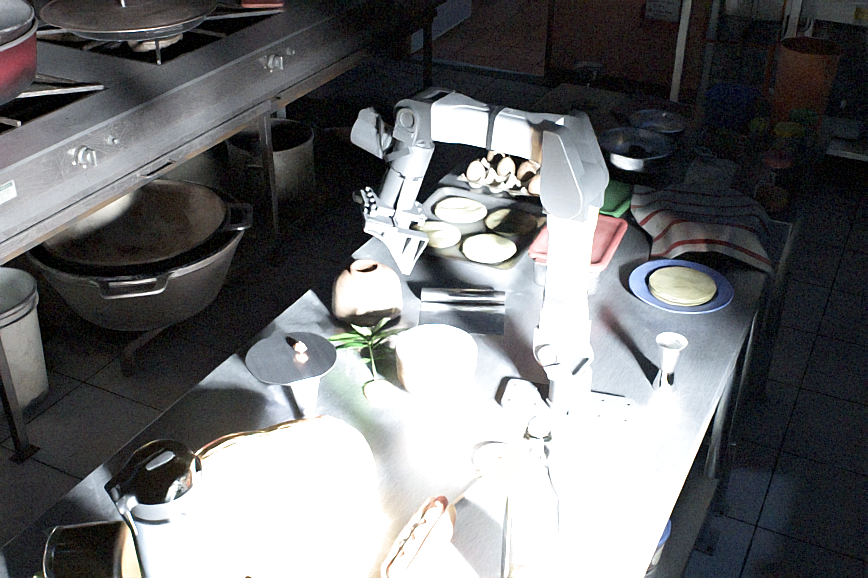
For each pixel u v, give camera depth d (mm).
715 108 2532
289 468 1272
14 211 2468
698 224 1896
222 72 3027
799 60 2373
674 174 2321
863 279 3622
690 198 2008
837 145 4144
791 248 2716
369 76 5448
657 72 5015
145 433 1473
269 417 1507
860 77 4586
